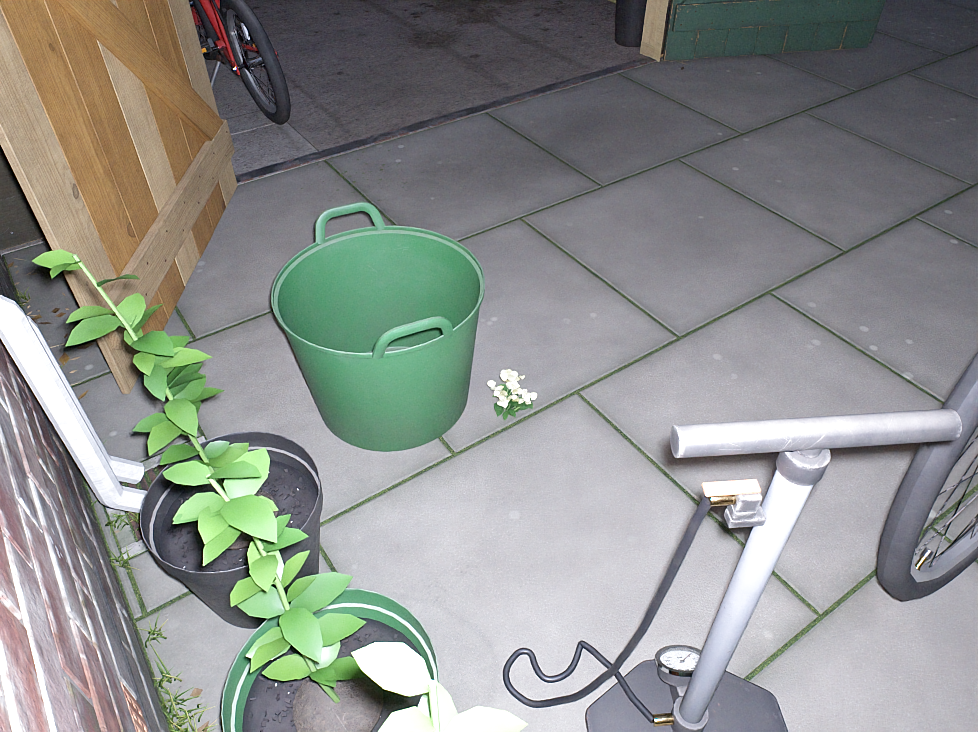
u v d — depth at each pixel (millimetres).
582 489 1350
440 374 1296
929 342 1650
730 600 796
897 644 1135
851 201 2093
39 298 1759
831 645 1133
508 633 1146
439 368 1282
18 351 979
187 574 979
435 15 3231
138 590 1201
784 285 1806
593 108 2541
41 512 865
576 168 2233
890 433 611
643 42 2873
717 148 2327
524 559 1242
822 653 1124
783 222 2012
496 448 1421
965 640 1140
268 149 2315
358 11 3267
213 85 2508
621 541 1269
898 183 2169
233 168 2225
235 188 2097
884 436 611
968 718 1054
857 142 2359
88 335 798
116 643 951
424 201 2089
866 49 2951
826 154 2299
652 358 1610
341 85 2676
